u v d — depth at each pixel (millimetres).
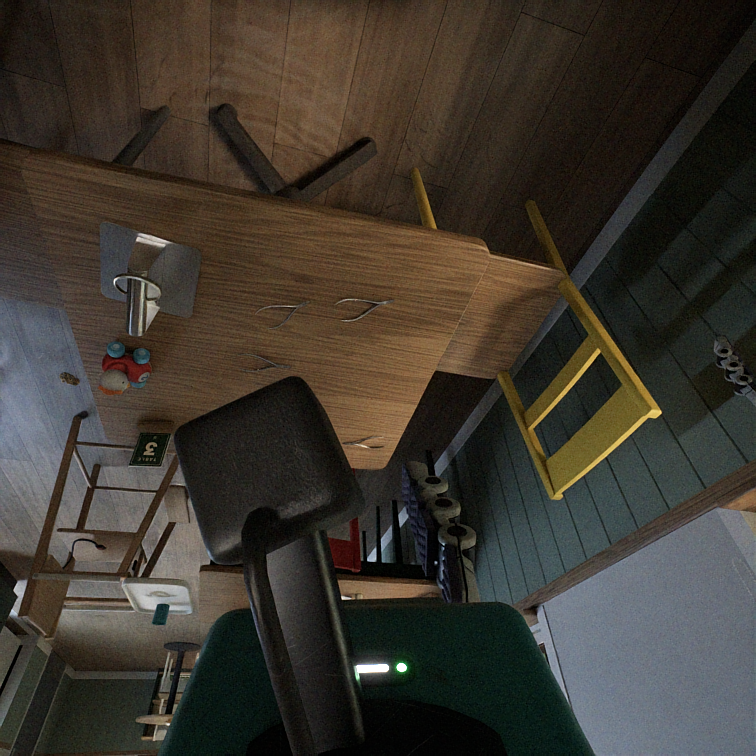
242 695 93
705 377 1096
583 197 1452
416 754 73
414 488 221
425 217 1176
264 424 71
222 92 1206
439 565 181
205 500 68
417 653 103
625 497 1275
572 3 1090
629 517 1247
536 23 1116
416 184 1301
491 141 1318
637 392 905
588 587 1356
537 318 1233
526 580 1641
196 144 1301
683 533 1093
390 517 3122
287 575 76
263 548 59
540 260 1625
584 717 1296
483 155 1347
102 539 1981
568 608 1422
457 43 1141
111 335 849
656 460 1192
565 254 1609
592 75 1201
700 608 1027
